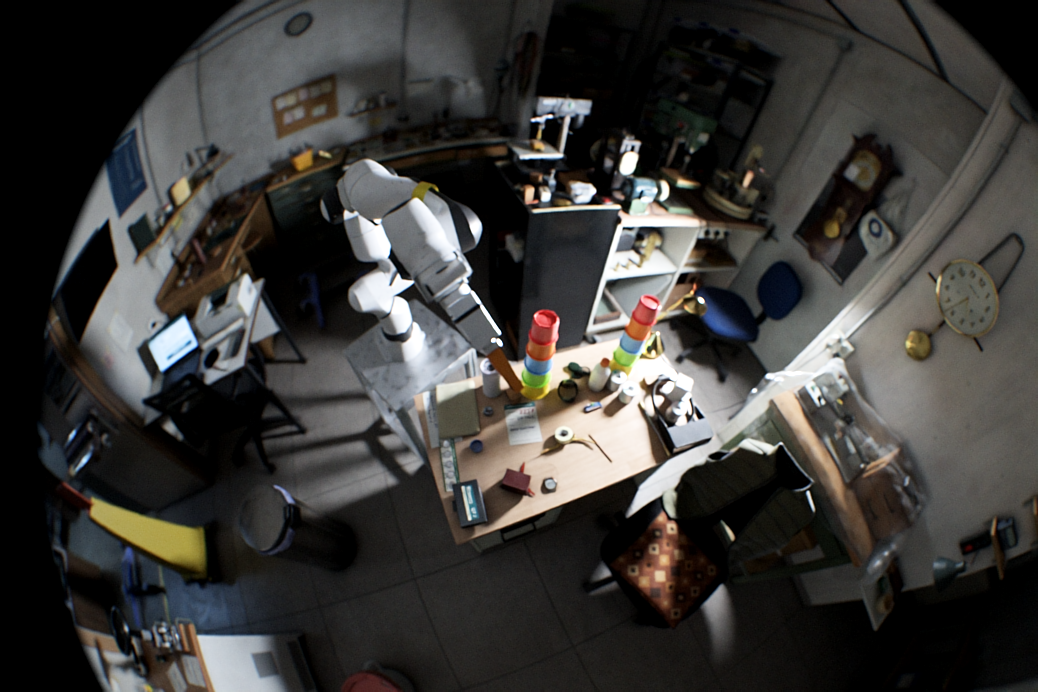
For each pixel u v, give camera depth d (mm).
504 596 1515
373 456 1679
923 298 777
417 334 1167
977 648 827
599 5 1348
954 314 630
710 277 2455
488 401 1126
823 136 1272
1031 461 432
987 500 644
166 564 700
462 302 504
